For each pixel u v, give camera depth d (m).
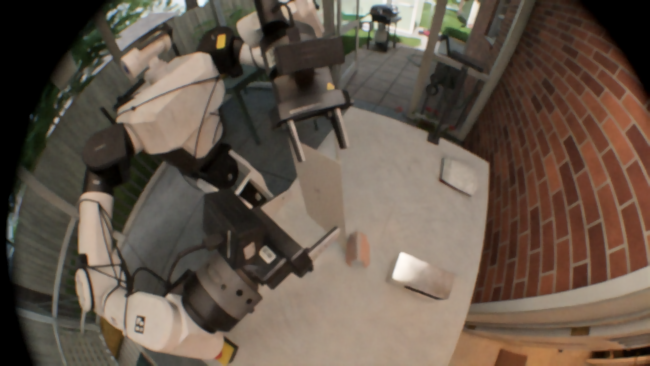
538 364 1.040
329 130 1.862
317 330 0.549
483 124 1.316
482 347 1.174
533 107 0.574
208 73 0.284
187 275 0.212
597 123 0.178
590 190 0.257
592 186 0.248
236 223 0.147
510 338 0.848
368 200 0.690
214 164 0.517
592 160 0.238
